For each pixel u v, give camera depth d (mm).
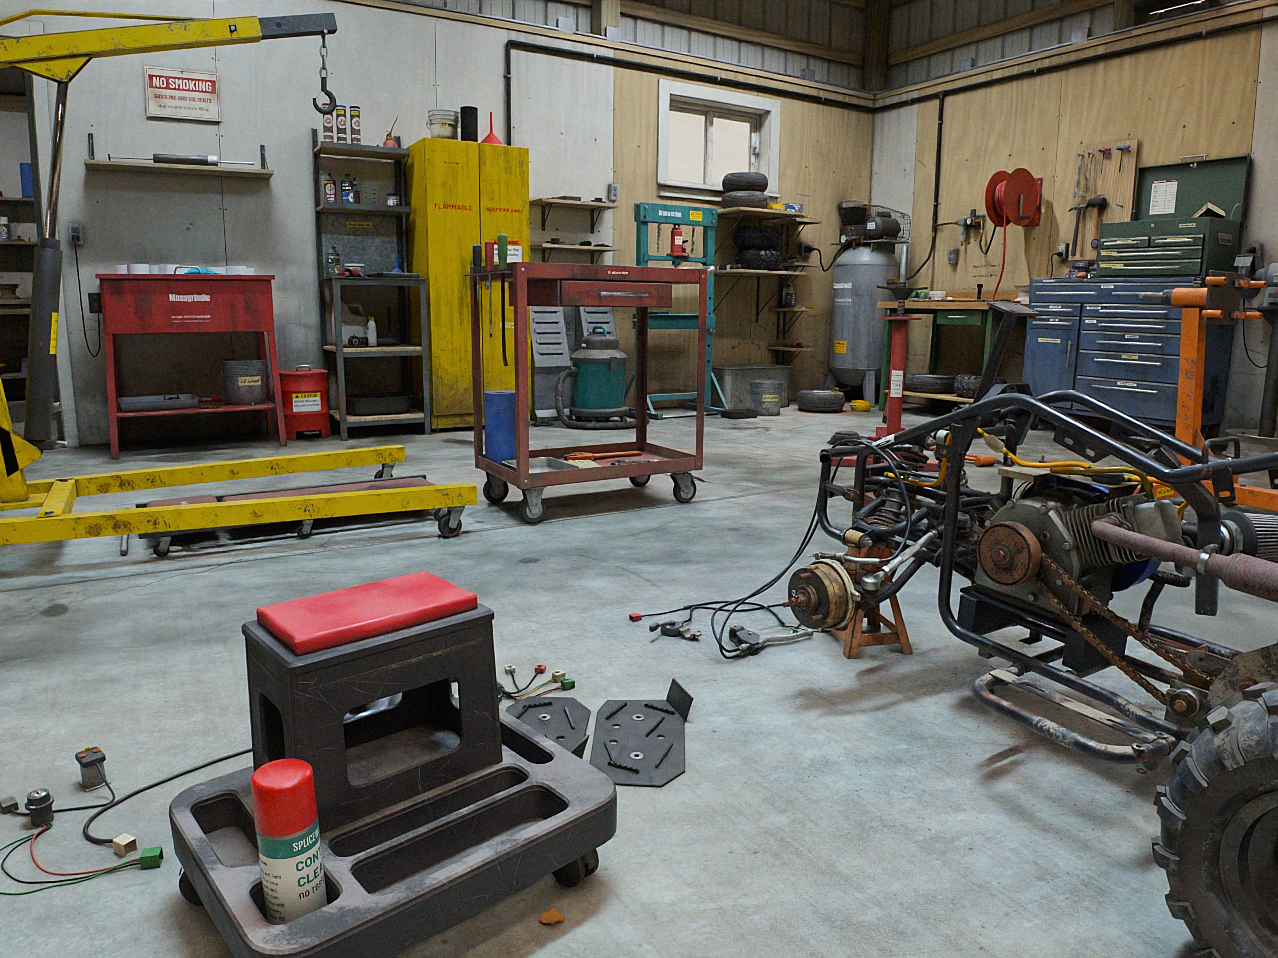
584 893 1027
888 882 1048
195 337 4461
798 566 2379
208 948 912
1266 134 4287
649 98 5617
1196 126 4595
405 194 4880
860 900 1015
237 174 4340
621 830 1157
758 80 6044
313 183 4623
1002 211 5430
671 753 1356
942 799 1232
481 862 874
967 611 1463
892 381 3789
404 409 4753
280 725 1022
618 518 2906
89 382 4234
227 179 4403
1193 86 4581
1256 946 780
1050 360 5040
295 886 789
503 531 2720
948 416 1446
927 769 1316
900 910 996
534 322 5333
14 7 3769
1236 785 780
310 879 799
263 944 743
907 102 6335
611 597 2109
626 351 5872
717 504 3129
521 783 1024
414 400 5082
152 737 1374
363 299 4890
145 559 2359
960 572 1747
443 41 4855
